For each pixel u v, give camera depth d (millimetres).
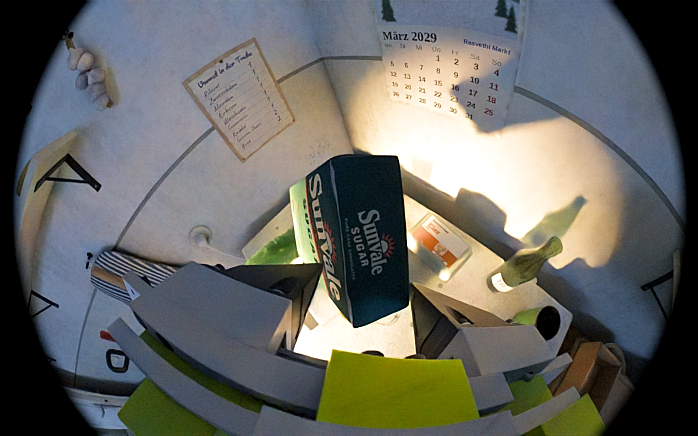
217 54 303
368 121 609
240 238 663
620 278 140
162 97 266
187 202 449
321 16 356
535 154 258
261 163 577
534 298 316
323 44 447
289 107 531
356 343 390
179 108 314
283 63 435
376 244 93
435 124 420
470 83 271
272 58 405
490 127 305
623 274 131
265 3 283
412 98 406
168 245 448
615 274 156
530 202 332
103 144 192
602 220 172
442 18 203
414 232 433
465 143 390
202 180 457
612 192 134
